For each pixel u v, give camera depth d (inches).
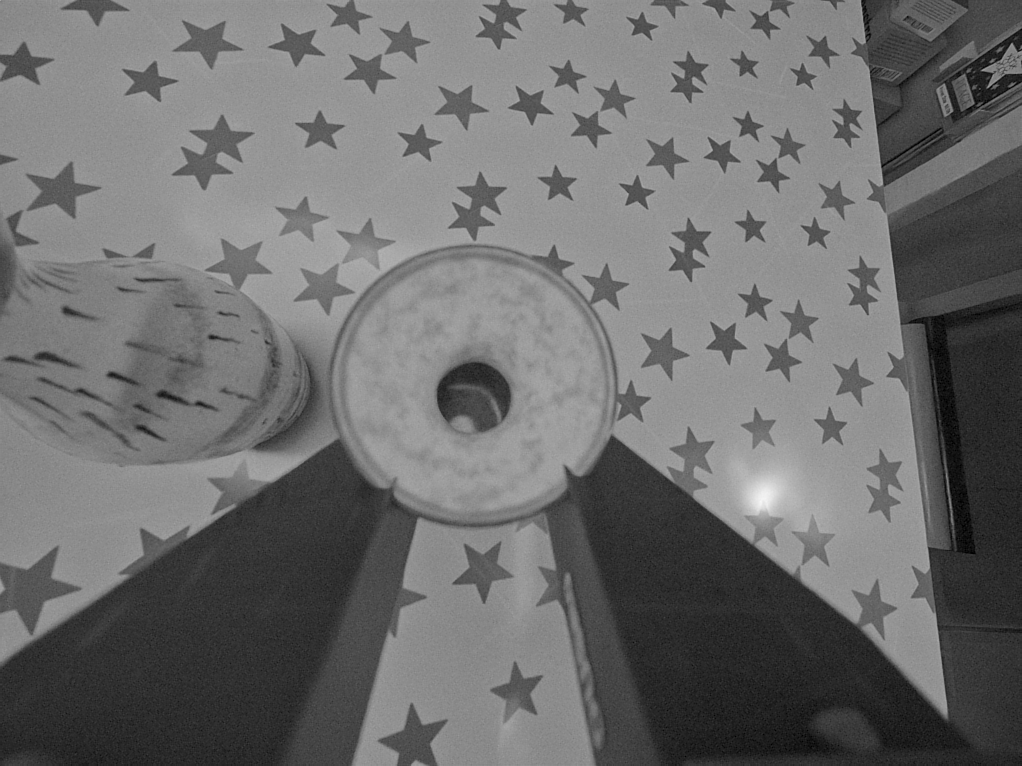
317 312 8.48
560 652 8.17
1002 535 33.40
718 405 10.05
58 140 8.09
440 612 7.86
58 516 6.93
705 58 12.34
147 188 8.26
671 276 10.51
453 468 3.11
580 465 2.94
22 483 6.91
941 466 34.00
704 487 9.54
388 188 9.36
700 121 11.79
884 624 9.82
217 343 4.80
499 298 3.41
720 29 12.73
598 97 11.17
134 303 4.11
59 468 7.06
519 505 2.82
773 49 13.06
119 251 7.93
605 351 3.15
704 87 12.09
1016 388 33.82
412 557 7.94
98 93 8.43
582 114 10.94
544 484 2.95
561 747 7.83
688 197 11.14
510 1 11.19
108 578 6.90
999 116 28.02
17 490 6.88
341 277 8.73
